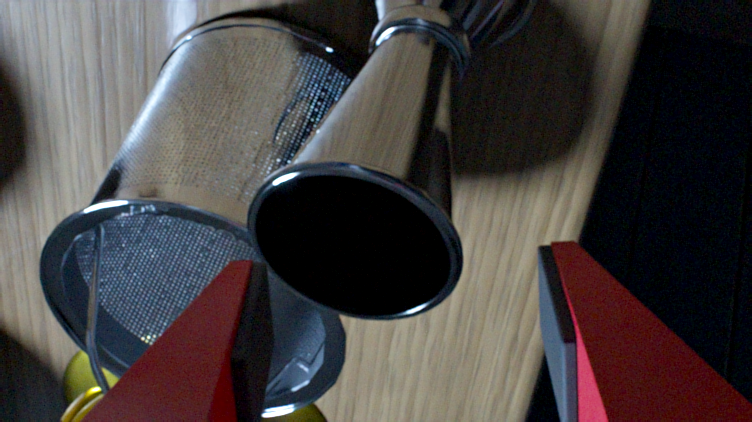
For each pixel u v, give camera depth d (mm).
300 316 381
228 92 350
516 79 367
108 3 383
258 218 285
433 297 289
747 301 1251
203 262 398
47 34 396
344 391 480
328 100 358
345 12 365
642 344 169
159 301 383
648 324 175
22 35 399
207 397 163
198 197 325
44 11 391
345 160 270
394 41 313
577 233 403
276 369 370
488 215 404
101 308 368
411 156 280
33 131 426
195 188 327
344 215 310
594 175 386
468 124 382
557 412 1151
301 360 358
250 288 200
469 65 323
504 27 340
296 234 300
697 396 155
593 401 164
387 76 300
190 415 159
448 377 461
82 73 404
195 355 175
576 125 373
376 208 312
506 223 405
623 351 168
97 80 404
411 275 298
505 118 377
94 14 387
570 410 181
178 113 349
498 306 431
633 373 162
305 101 354
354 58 371
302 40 366
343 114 290
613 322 177
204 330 183
